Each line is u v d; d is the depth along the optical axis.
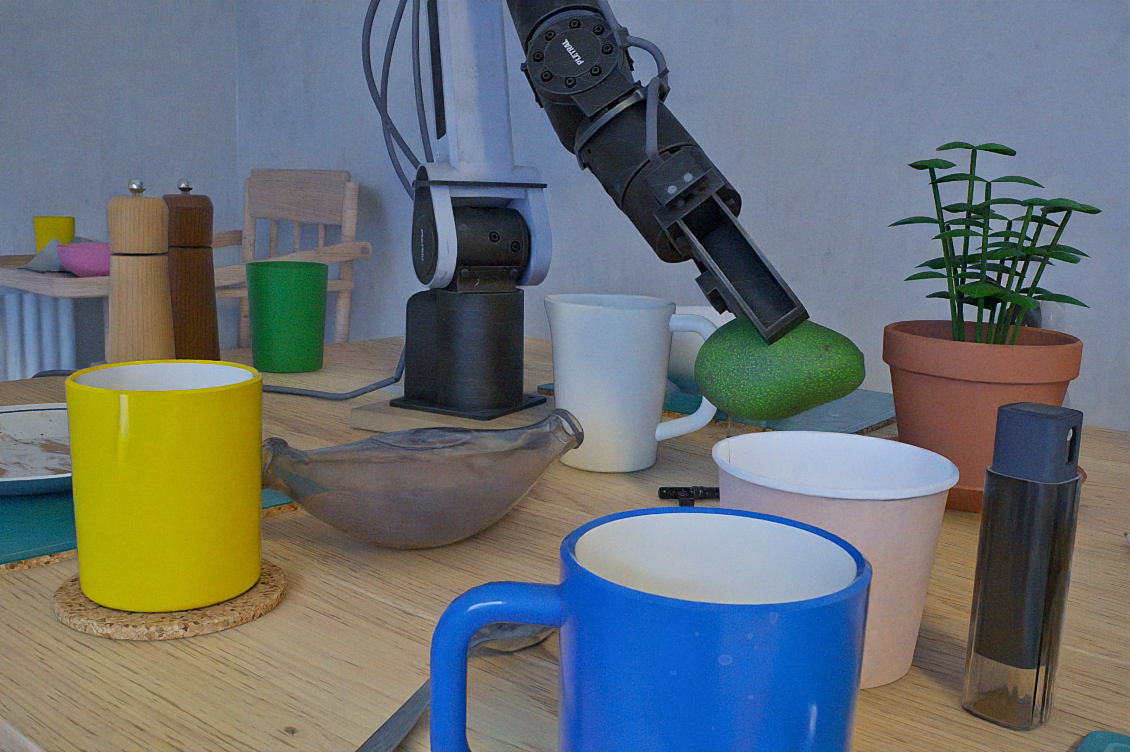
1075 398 1.392
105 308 2.041
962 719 0.413
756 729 0.264
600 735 0.278
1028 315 0.838
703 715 0.264
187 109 2.380
